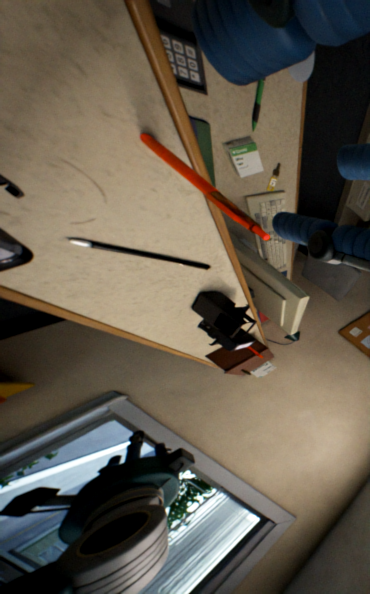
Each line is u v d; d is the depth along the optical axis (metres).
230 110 0.395
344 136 1.307
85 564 0.169
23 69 0.114
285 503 1.205
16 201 0.153
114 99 0.140
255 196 0.577
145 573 0.193
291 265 1.061
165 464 0.298
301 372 1.532
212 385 1.284
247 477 1.182
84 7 0.110
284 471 1.261
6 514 0.213
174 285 0.318
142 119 0.156
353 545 1.049
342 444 1.452
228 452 1.191
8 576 0.826
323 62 0.917
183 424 1.161
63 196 0.165
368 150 0.092
